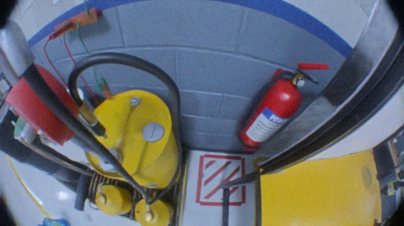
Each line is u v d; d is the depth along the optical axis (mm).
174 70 471
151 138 375
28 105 53
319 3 170
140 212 557
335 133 139
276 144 1021
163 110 462
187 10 282
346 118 122
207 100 602
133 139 381
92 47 358
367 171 338
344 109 123
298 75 302
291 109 346
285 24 270
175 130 419
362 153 433
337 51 269
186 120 763
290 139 929
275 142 986
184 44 378
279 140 950
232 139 935
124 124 409
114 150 322
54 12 161
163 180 573
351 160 406
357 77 320
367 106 77
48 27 199
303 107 571
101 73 484
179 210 759
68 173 594
